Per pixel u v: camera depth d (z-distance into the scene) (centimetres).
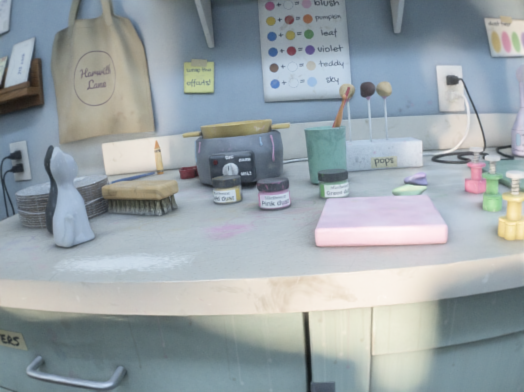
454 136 92.2
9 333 38.3
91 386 34.1
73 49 92.0
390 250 33.7
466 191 50.7
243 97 96.6
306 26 91.2
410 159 71.8
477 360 34.1
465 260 29.5
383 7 88.7
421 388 35.2
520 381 34.5
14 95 92.7
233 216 49.9
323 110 95.7
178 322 35.5
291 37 92.1
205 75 95.8
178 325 35.6
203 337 35.6
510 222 31.7
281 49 93.0
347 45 91.3
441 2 86.8
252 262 34.3
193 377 36.8
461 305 32.4
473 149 48.3
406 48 90.5
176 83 97.1
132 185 54.6
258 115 97.2
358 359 34.3
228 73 95.5
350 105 94.8
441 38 89.0
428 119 91.9
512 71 88.6
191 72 95.9
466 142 92.2
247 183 68.4
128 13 93.8
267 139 68.1
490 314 32.4
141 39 95.2
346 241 35.6
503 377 34.4
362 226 35.3
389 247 34.5
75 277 33.6
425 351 34.2
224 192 56.1
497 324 32.6
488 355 33.9
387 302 30.6
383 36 90.4
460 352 34.0
